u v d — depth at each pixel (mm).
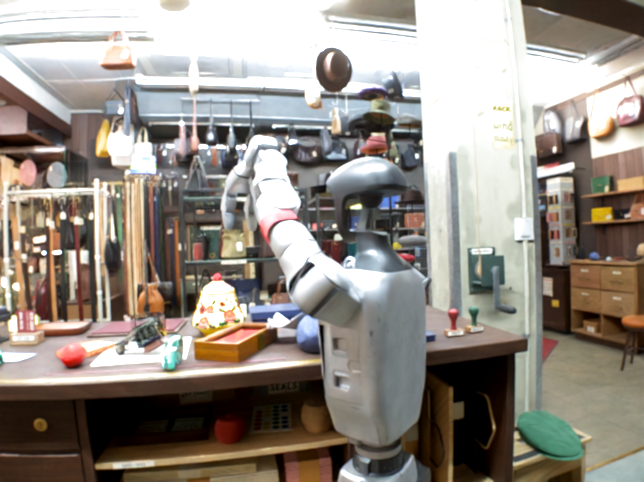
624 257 3829
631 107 3517
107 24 2652
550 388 2739
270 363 795
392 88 3363
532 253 1487
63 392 669
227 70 3557
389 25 2870
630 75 3584
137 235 3640
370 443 607
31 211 3751
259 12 2629
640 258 3641
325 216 4782
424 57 1551
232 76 3699
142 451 771
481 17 1454
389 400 586
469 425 1050
